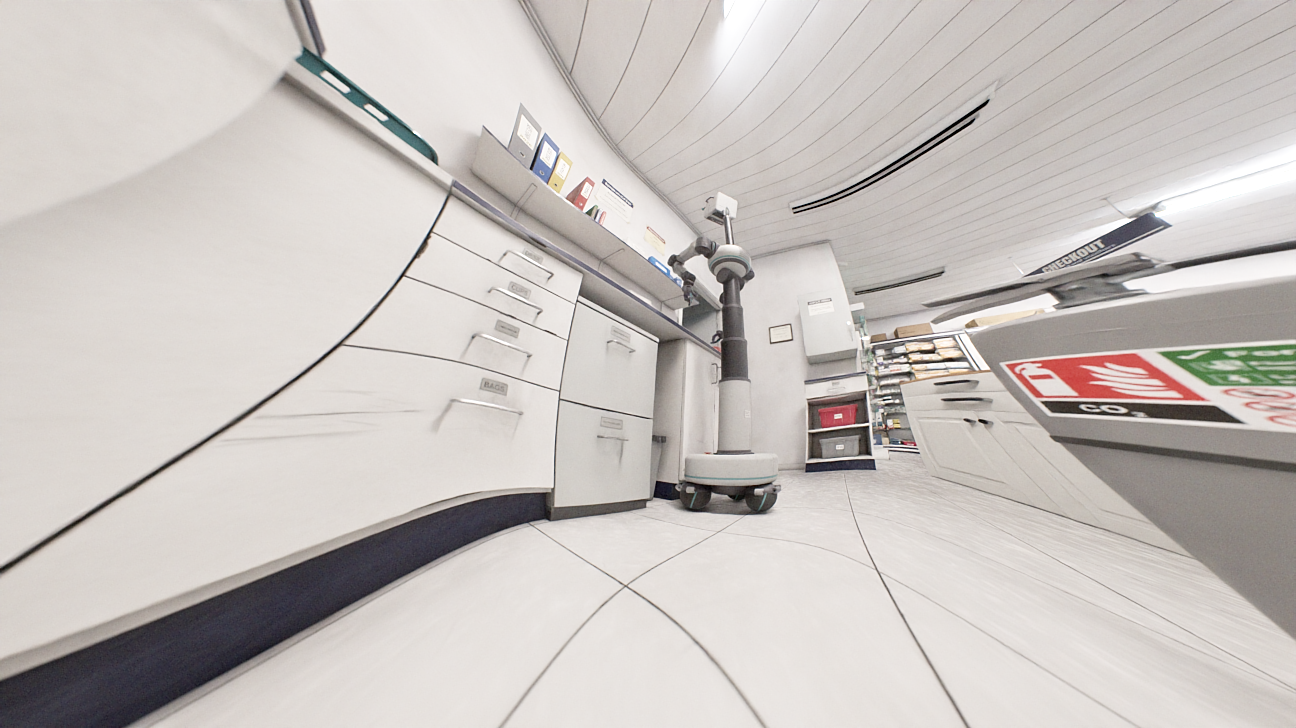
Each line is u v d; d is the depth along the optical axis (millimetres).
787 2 1488
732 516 898
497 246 618
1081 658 477
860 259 3230
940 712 322
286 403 395
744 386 1180
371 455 423
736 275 1411
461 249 548
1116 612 644
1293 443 453
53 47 301
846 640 347
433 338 485
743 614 348
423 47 1097
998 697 364
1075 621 560
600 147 1846
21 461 347
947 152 2115
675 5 1480
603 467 867
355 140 494
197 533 373
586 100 1760
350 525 415
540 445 673
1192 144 2494
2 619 346
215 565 378
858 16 1552
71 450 353
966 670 375
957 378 1589
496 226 620
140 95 345
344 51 944
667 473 1277
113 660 390
